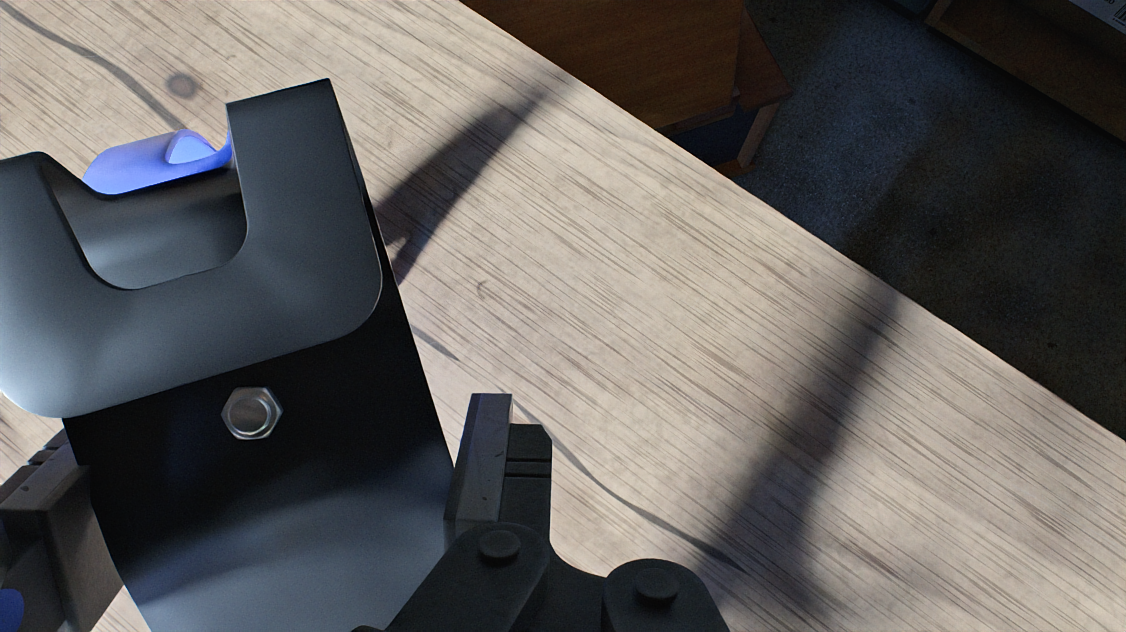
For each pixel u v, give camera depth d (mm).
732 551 210
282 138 102
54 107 243
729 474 217
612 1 857
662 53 934
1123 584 212
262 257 103
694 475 216
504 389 221
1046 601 210
